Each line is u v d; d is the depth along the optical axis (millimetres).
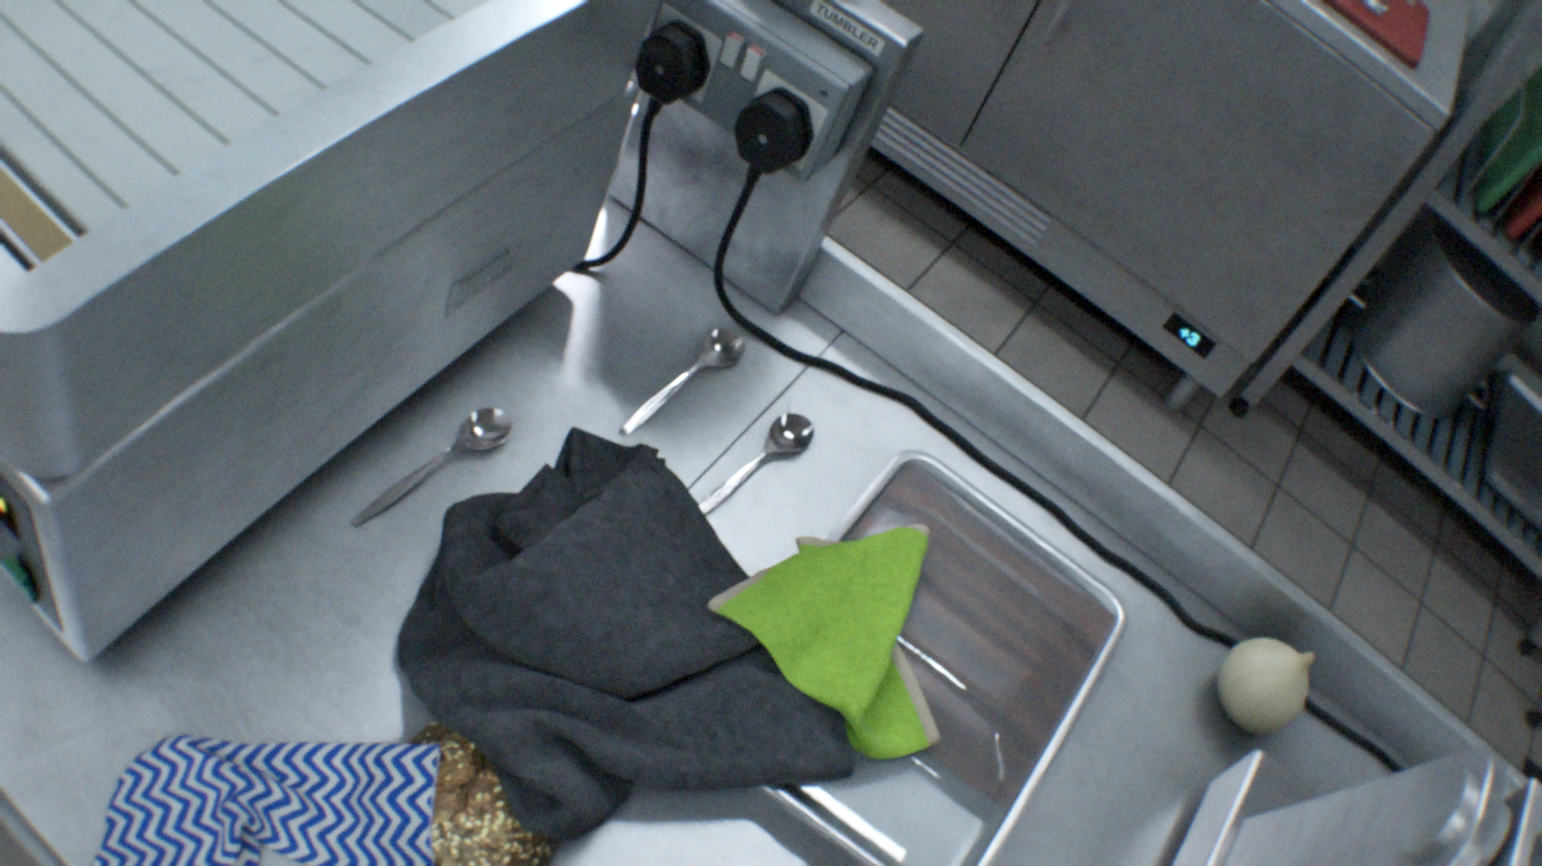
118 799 650
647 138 918
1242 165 2020
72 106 603
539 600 740
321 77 668
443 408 883
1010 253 2608
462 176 717
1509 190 2124
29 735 653
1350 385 2354
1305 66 1858
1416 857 511
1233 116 1980
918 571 857
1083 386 2437
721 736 763
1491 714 2266
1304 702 900
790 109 835
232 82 646
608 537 786
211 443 656
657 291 1008
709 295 1022
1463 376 2294
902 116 2401
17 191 543
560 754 711
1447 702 2246
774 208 968
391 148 631
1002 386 984
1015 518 949
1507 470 2347
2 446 535
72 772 651
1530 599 2517
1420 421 2370
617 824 744
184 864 640
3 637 681
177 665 714
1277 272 2090
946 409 1026
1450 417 2417
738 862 752
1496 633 2411
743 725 770
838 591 838
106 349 521
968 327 2435
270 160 563
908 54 846
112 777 659
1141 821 849
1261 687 881
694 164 986
